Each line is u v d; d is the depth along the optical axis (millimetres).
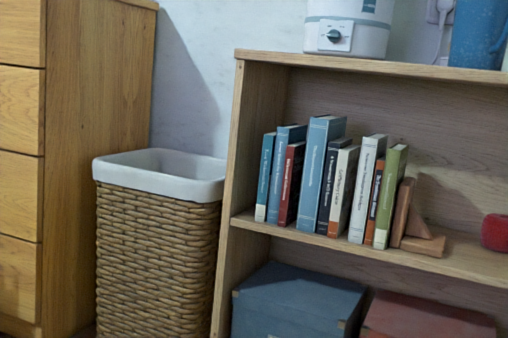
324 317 1085
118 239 1236
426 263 964
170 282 1193
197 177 1438
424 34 1198
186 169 1449
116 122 1372
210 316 1270
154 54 1494
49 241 1216
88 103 1258
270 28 1344
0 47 1134
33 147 1140
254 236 1280
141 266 1223
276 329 1141
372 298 1315
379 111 1239
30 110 1127
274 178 1084
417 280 1263
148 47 1446
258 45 1364
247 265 1269
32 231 1179
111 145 1369
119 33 1320
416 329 1072
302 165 1121
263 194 1095
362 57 1032
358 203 1016
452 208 1205
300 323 1110
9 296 1242
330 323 1081
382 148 1062
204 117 1460
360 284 1279
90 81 1251
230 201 1105
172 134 1510
